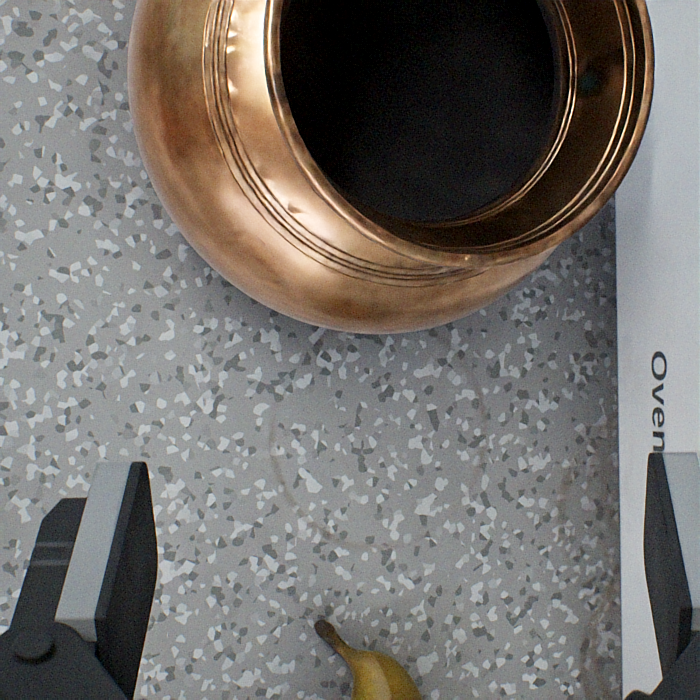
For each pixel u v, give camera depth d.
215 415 0.448
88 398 0.435
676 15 0.447
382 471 0.467
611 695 0.494
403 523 0.469
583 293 0.491
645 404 0.464
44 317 0.431
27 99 0.429
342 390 0.462
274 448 0.454
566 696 0.489
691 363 0.442
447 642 0.474
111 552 0.239
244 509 0.451
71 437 0.433
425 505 0.472
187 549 0.445
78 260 0.434
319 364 0.459
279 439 0.455
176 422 0.444
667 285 0.453
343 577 0.462
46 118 0.431
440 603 0.473
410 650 0.470
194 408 0.446
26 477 0.429
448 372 0.474
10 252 0.427
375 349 0.466
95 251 0.436
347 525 0.462
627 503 0.473
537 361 0.485
